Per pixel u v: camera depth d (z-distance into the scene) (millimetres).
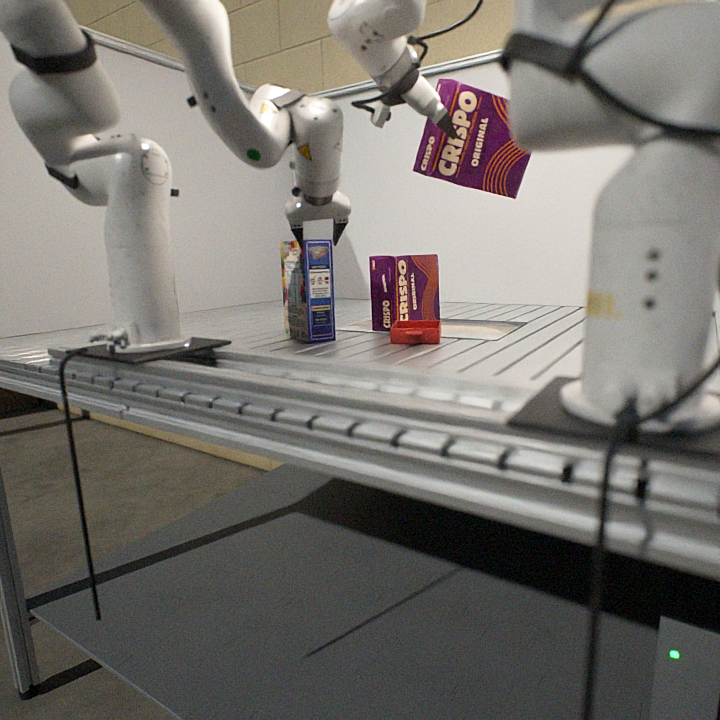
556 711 933
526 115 413
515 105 417
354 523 1593
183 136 1546
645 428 399
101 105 685
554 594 1246
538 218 1522
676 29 356
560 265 1513
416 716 931
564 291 1521
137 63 1404
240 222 1765
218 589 1297
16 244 1200
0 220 1168
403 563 1384
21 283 1216
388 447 506
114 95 701
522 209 1542
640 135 395
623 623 1145
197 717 940
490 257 1622
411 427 500
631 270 397
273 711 948
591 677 372
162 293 787
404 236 1771
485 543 1468
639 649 1071
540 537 1491
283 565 1389
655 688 800
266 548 1471
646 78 367
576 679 1001
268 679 1020
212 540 1519
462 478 477
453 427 481
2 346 1079
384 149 1750
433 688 989
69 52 642
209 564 1402
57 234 1273
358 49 762
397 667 1041
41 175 1230
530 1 392
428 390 620
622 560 1372
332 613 1200
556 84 393
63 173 771
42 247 1247
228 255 1735
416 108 841
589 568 1342
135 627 1172
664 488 382
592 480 403
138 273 763
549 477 422
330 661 1060
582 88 387
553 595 1242
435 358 852
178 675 1035
